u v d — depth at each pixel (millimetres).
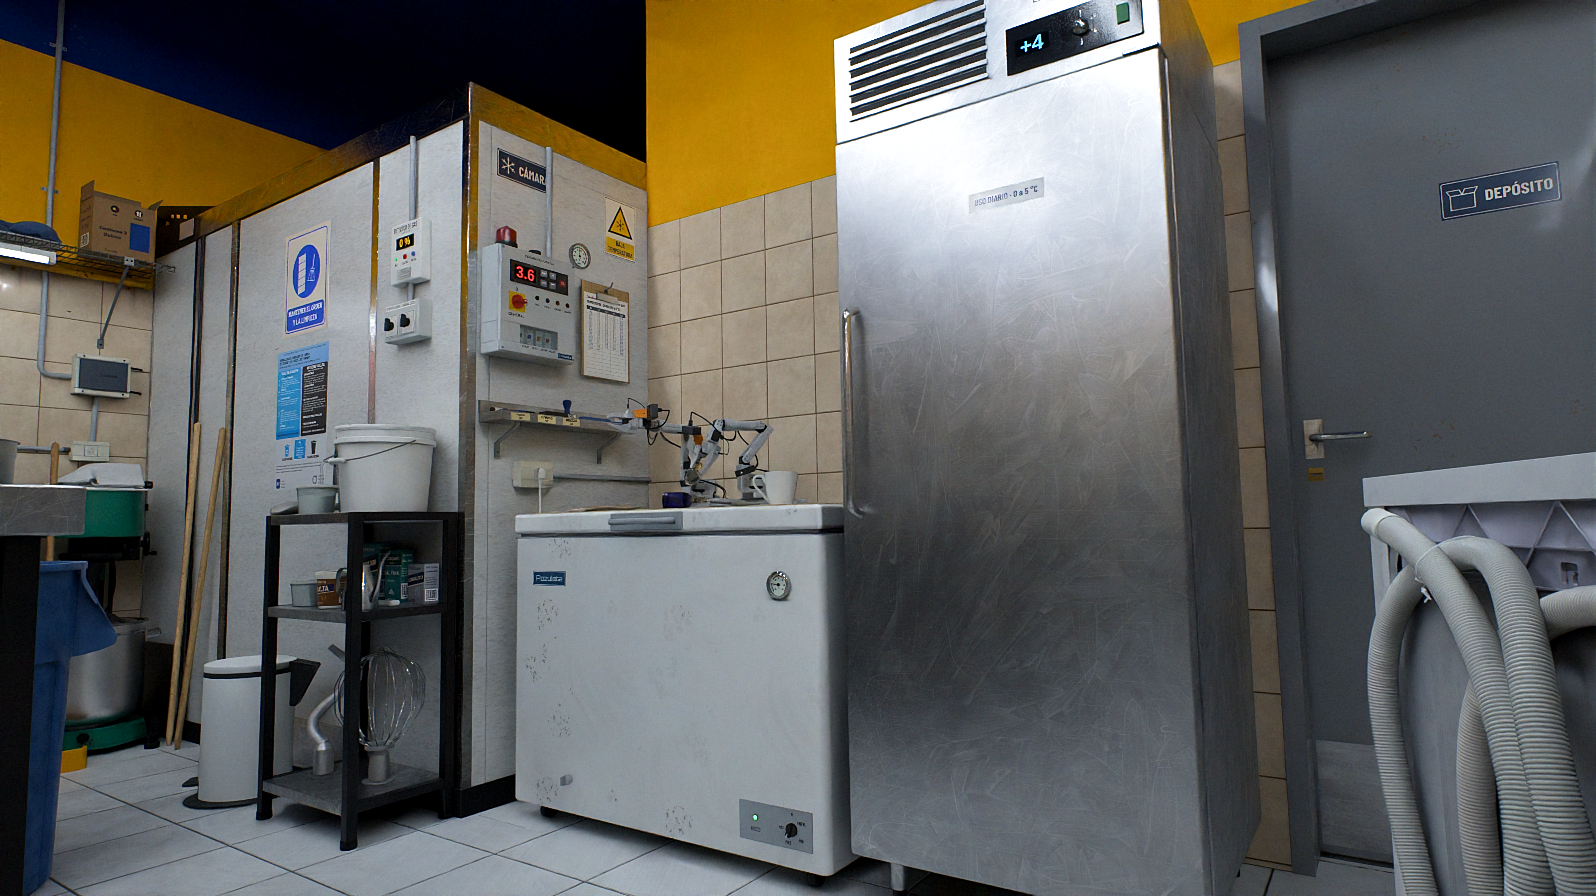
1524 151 1997
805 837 1963
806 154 2959
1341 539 2154
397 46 4974
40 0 3777
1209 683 1621
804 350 2911
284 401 3286
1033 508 1698
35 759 2050
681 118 3298
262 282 3444
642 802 2250
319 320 3172
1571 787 501
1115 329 1630
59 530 947
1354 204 2179
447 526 2612
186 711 3614
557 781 2434
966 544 1772
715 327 3138
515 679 2740
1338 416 2173
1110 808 1586
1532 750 515
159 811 2667
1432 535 754
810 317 2905
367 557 2767
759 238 3047
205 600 3574
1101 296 1648
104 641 2223
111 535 3459
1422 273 2092
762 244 3038
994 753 1714
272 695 2609
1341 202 2195
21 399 3638
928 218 1864
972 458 1776
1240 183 2189
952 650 1776
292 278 3304
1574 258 1937
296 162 4639
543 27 4815
